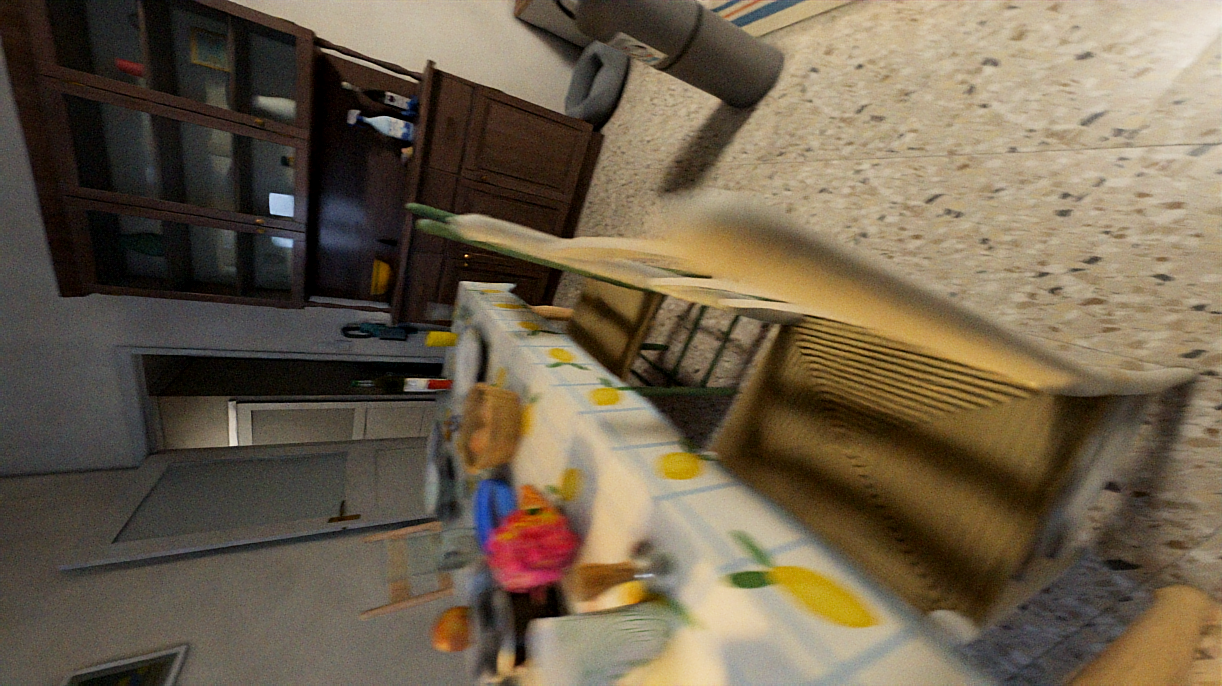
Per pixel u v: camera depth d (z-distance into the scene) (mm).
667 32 1091
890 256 958
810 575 360
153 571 1931
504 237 399
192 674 1589
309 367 5276
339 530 2375
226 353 2365
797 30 1225
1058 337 717
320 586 2032
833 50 1123
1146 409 542
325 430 4894
